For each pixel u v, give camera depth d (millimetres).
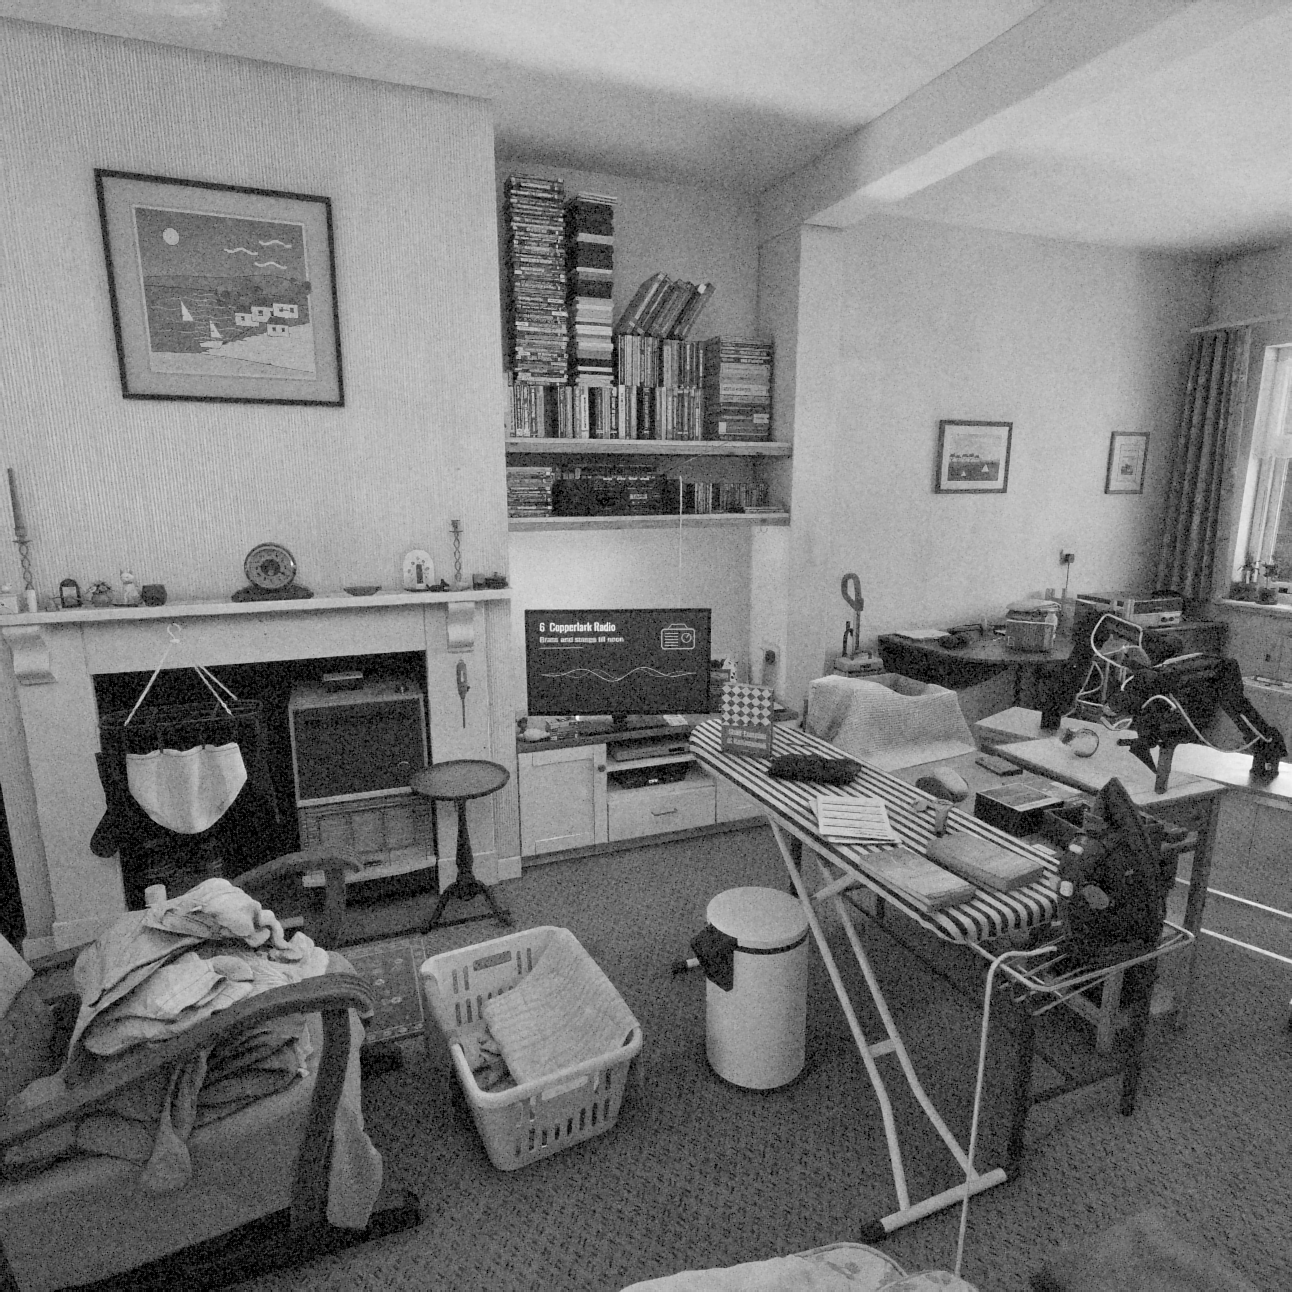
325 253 2436
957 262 3819
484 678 2850
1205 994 2367
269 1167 1496
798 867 2597
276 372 2456
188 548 2466
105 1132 1399
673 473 3498
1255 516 4420
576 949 2162
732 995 1951
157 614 2348
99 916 2539
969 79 2283
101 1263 1412
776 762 1991
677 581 3604
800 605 3456
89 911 2528
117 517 2384
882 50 2252
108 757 2350
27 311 2215
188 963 1519
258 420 2469
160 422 2377
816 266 3180
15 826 2440
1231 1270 1174
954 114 2346
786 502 3380
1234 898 2520
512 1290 1503
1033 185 3282
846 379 3721
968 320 3905
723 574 3682
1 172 2139
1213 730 4611
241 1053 1507
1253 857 3227
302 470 2540
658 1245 1592
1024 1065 1734
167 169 2268
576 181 3120
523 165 3039
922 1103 1777
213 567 2501
